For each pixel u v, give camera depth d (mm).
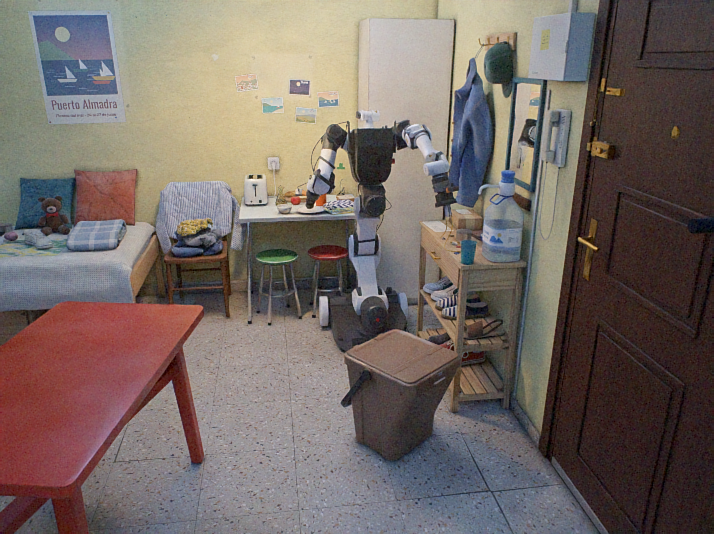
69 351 2058
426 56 3670
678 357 1753
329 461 2612
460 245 2958
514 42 2785
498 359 3178
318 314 4098
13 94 3818
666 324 1801
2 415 1690
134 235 3820
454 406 2963
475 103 3074
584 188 2224
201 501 2371
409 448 2673
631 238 1947
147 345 2105
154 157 4077
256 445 2715
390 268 4115
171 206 4073
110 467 2562
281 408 3002
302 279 4527
